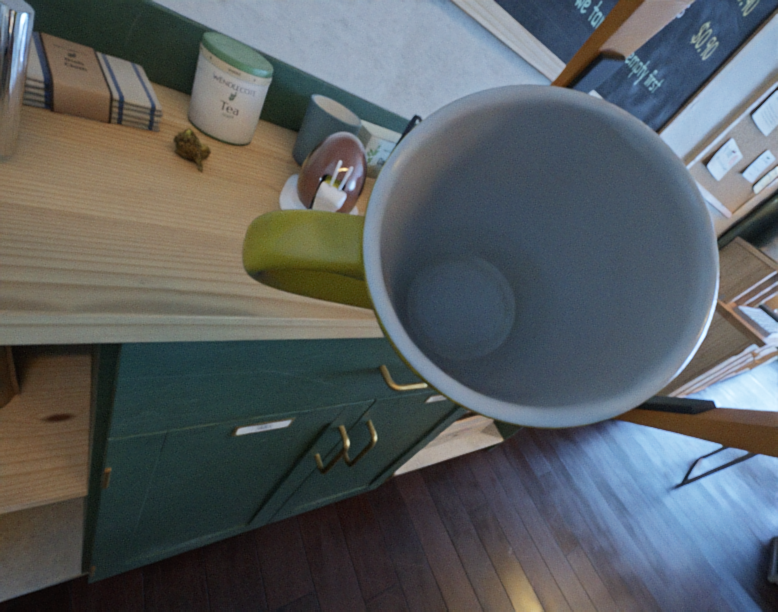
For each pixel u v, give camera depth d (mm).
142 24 481
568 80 103
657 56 875
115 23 470
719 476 2647
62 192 321
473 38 683
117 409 367
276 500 834
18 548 724
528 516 1545
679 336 91
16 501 471
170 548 800
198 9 504
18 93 276
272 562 1003
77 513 799
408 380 613
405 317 182
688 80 980
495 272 194
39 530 754
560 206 138
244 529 914
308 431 625
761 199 1873
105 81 409
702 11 829
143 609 827
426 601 1127
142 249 322
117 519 565
